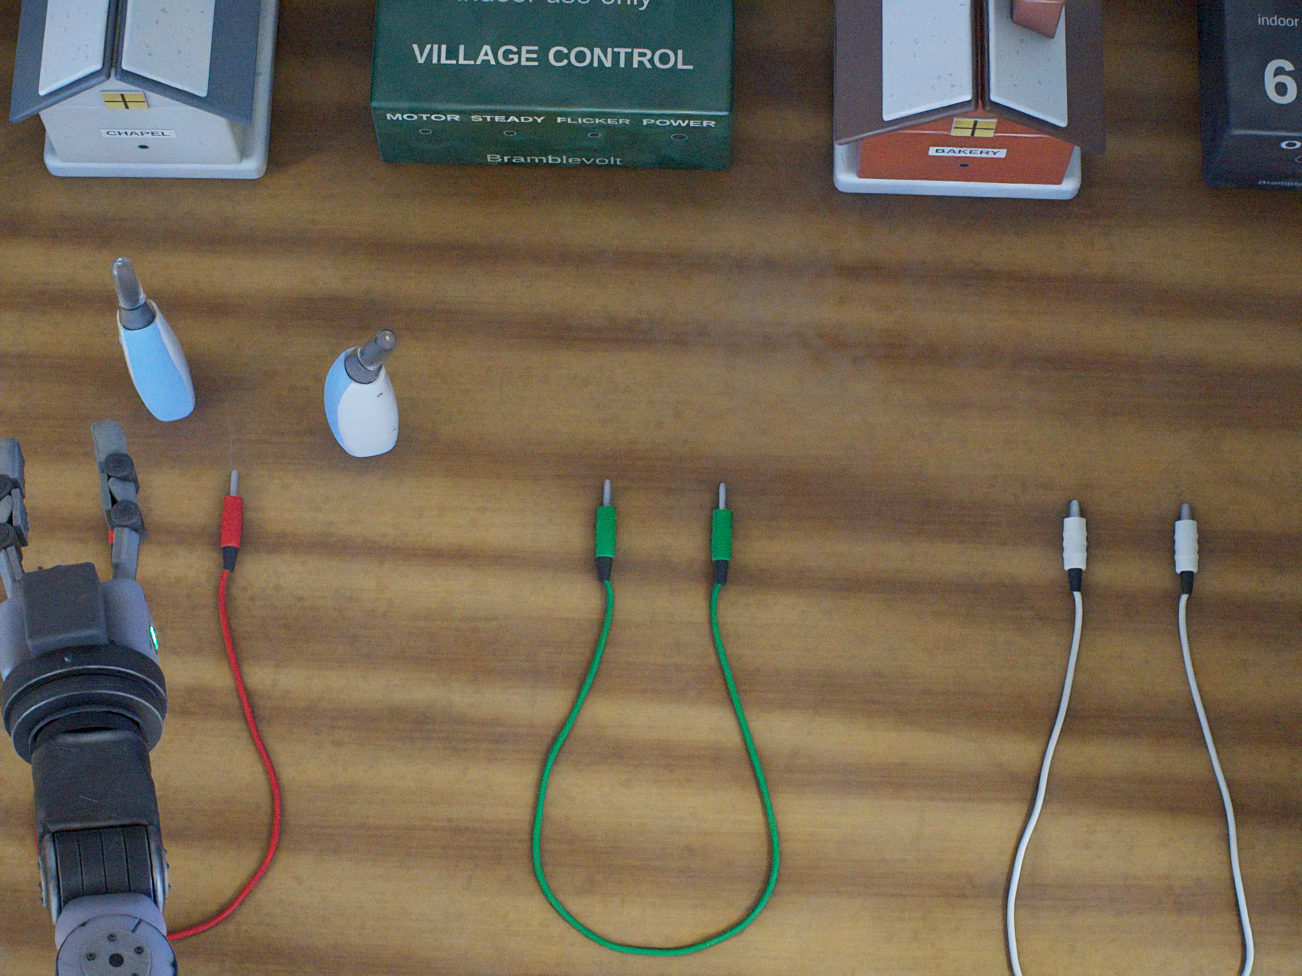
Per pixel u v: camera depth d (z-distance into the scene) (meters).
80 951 1.230
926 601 1.511
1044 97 1.459
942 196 1.566
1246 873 1.474
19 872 1.478
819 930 1.469
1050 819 1.482
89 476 1.530
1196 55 1.586
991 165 1.521
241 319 1.551
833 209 1.565
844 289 1.553
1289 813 1.482
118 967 1.227
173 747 1.494
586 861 1.479
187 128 1.504
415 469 1.530
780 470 1.529
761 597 1.512
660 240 1.561
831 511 1.523
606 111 1.501
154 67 1.441
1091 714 1.496
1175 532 1.514
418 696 1.500
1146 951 1.465
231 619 1.511
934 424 1.535
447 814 1.485
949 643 1.505
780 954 1.466
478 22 1.512
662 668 1.503
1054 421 1.535
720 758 1.491
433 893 1.475
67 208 1.568
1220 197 1.566
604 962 1.466
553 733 1.495
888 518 1.522
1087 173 1.569
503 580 1.515
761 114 1.578
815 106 1.579
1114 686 1.499
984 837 1.480
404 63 1.506
